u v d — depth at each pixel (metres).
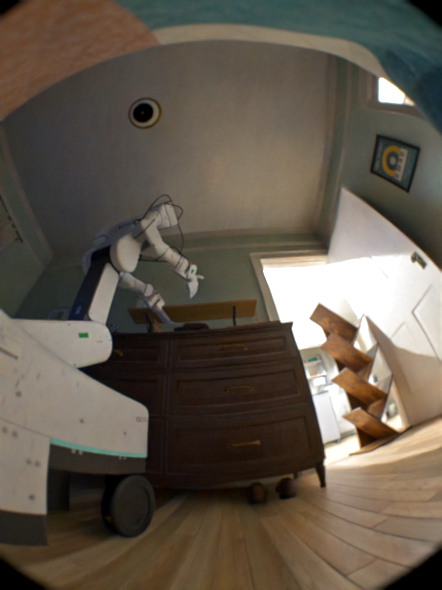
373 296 1.438
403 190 0.996
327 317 1.658
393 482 0.237
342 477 0.513
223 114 1.647
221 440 0.678
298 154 1.956
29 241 2.172
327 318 1.663
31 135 1.380
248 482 0.815
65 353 0.417
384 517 0.112
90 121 1.503
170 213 1.101
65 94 1.170
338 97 1.299
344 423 2.754
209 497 0.618
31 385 0.187
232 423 0.728
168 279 2.124
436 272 0.734
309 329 4.103
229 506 0.475
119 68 1.125
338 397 3.148
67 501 0.191
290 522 0.259
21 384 0.171
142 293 1.176
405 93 0.080
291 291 3.626
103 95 1.319
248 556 0.138
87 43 0.061
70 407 0.241
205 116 1.656
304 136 1.791
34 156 1.590
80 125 1.505
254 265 2.159
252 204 2.432
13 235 1.793
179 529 0.273
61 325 0.428
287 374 0.870
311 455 0.582
